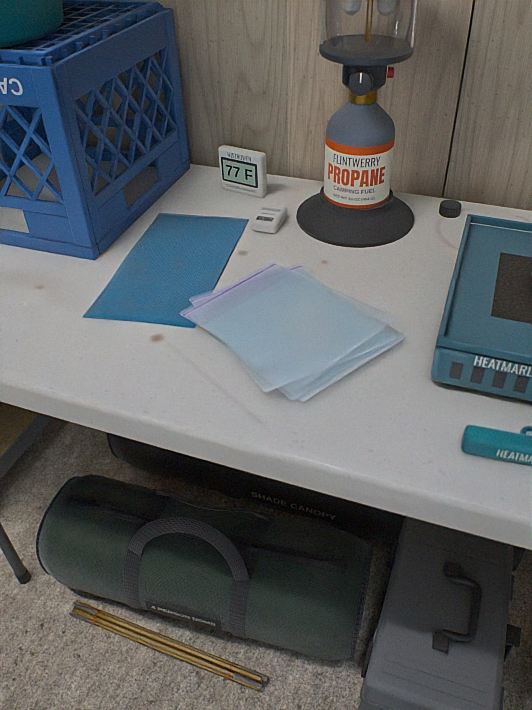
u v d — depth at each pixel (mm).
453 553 1083
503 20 854
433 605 1011
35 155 1181
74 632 1202
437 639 955
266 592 1062
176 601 1111
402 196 1020
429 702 898
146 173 1114
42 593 1266
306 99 1025
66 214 854
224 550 1063
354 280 836
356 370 700
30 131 785
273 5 949
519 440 581
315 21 942
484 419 637
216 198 1031
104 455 1546
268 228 930
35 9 750
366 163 860
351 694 1103
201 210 1000
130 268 867
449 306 669
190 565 1098
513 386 634
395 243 907
